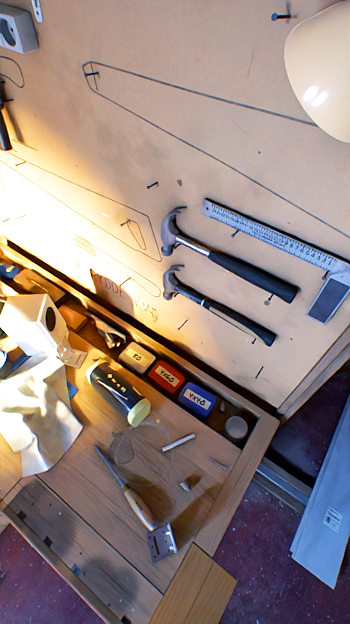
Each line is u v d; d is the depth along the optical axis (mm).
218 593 752
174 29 460
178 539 809
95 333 1205
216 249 704
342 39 270
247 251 656
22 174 976
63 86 651
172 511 843
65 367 1070
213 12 419
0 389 1012
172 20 453
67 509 837
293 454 1704
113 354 1156
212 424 1024
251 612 1336
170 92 526
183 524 828
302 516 1542
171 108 544
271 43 405
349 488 1562
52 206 999
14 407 979
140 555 787
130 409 873
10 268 1332
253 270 657
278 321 741
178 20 449
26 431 940
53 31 579
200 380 1087
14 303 961
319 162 464
